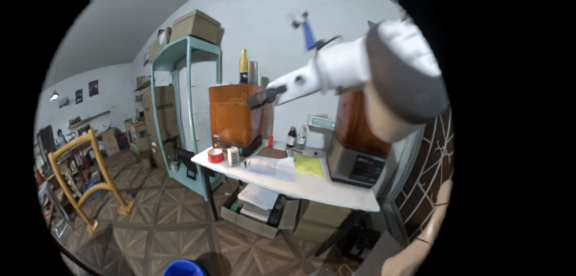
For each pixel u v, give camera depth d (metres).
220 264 0.672
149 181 1.508
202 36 0.735
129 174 1.573
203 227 0.993
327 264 0.541
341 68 0.113
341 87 0.133
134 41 1.242
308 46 0.146
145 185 1.412
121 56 1.485
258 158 0.800
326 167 0.687
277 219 0.998
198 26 0.636
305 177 0.609
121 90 2.257
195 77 1.295
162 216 1.018
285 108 0.988
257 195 0.979
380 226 0.509
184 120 1.679
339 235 0.487
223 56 1.034
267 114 1.087
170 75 1.496
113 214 0.778
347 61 0.100
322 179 0.581
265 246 0.832
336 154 0.530
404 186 0.422
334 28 0.466
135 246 0.588
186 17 0.554
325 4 0.356
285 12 0.579
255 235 0.942
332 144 0.632
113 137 2.098
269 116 1.085
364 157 0.405
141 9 0.491
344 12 0.310
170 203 1.210
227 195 1.391
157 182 1.520
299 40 0.676
